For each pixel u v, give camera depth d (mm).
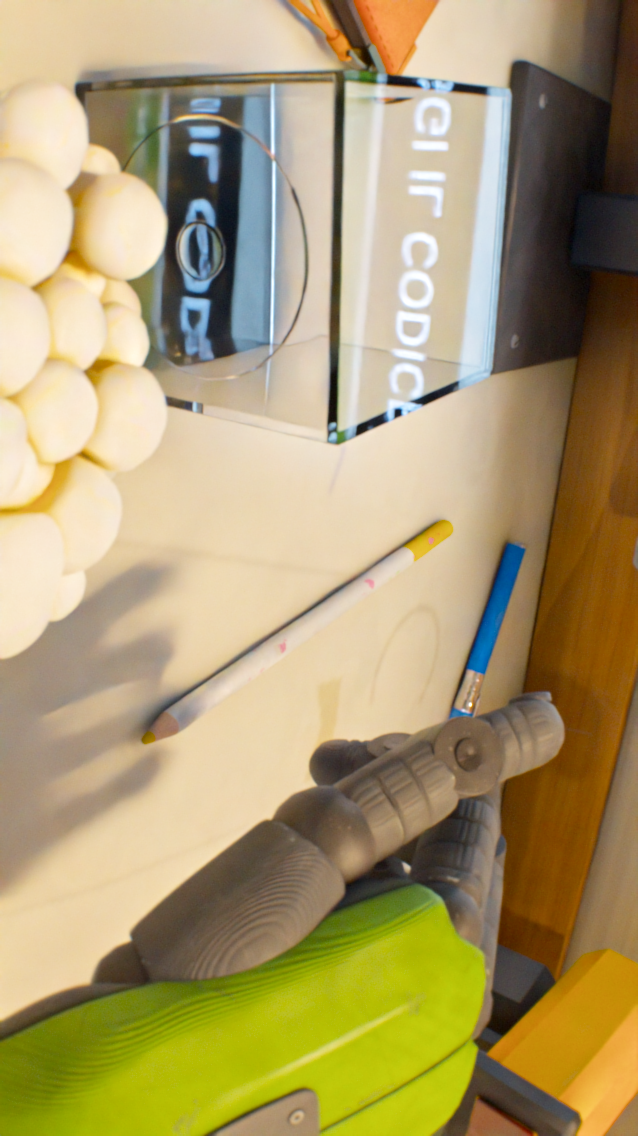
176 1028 145
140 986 153
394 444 385
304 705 379
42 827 269
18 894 267
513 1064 315
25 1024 145
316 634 372
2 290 121
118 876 305
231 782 349
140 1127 135
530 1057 319
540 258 441
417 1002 162
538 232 432
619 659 572
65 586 171
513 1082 306
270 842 175
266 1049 149
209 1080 143
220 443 292
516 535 531
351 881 179
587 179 468
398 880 180
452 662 500
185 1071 142
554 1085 307
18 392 135
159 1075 140
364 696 423
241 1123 143
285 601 347
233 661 329
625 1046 331
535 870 645
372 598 404
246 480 308
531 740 203
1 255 123
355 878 179
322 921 168
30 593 135
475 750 196
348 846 178
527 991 373
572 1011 341
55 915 283
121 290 172
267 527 325
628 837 616
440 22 331
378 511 388
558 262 462
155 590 285
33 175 123
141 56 223
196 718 305
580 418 548
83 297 142
